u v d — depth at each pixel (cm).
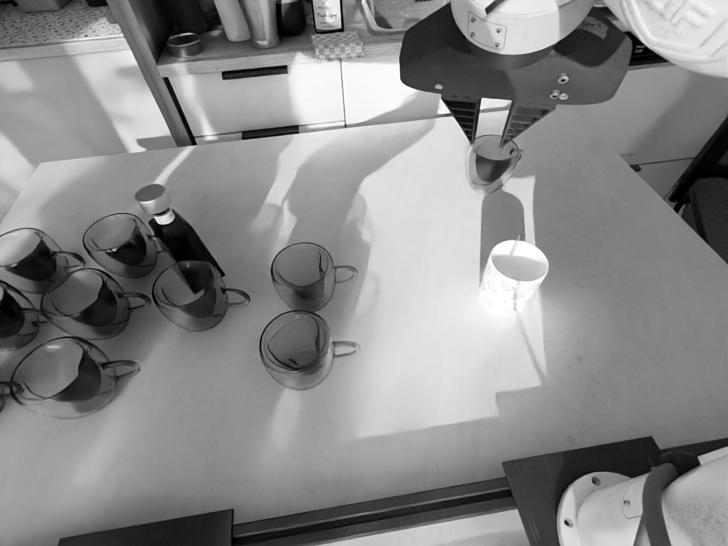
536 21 17.3
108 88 101.0
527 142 85.4
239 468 45.1
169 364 54.0
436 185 77.1
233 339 56.2
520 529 40.4
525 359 52.5
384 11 114.8
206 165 84.4
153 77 83.6
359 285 61.7
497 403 48.9
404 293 60.4
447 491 40.2
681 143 120.8
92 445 47.4
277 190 77.9
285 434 47.4
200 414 49.4
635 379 50.2
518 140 86.1
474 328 55.9
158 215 52.0
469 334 55.3
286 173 81.4
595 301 58.1
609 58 22.7
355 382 51.3
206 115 91.9
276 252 67.0
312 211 73.5
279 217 72.7
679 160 126.6
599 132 112.8
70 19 100.8
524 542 39.7
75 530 41.8
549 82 23.9
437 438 46.4
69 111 104.1
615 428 46.4
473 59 23.4
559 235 67.1
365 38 85.8
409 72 26.8
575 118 91.0
